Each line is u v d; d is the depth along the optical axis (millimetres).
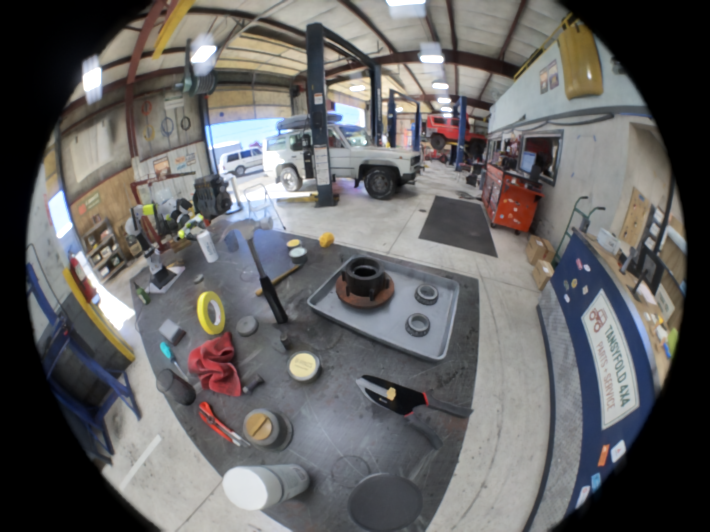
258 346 461
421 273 645
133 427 429
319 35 1838
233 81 3560
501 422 740
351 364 426
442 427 282
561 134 1461
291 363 398
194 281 668
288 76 4889
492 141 6609
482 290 1755
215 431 252
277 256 828
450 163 11188
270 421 261
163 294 612
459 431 266
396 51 4161
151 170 2663
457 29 2124
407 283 653
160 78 1597
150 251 572
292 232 2979
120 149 1663
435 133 8812
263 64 3475
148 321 476
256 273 730
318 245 892
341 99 8273
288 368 387
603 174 761
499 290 1729
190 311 547
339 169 4141
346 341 481
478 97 7765
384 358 436
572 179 1428
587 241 751
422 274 645
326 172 3524
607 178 706
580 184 1255
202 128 3489
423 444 259
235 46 2063
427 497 160
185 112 2861
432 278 631
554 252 1769
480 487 426
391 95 5500
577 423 322
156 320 488
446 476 191
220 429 255
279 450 243
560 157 1654
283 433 263
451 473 194
